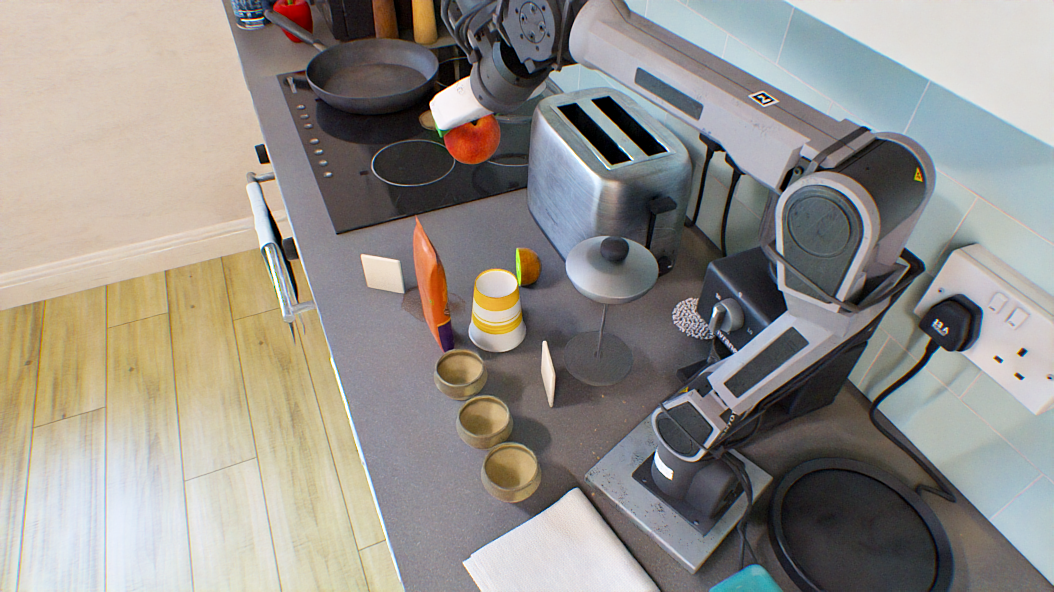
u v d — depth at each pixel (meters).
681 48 0.463
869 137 0.406
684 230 1.061
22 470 1.763
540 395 0.826
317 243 1.028
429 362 0.862
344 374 0.846
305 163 1.183
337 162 1.176
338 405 1.924
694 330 0.907
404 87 1.364
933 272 0.689
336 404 1.926
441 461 0.758
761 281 0.677
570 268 0.705
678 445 0.626
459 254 1.013
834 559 0.666
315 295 0.947
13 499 1.704
